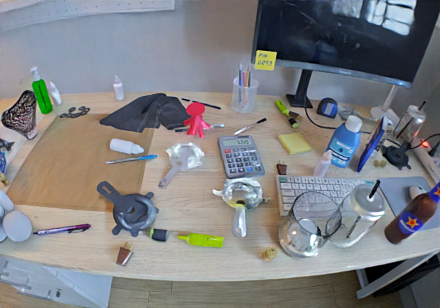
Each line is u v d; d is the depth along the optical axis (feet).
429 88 2.893
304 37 1.745
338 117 2.754
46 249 1.386
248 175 1.954
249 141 2.212
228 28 2.455
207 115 2.570
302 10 1.597
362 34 1.693
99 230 1.546
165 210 1.712
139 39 2.497
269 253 1.391
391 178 2.049
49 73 2.674
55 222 1.543
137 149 2.043
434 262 2.541
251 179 1.971
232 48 2.627
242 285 3.544
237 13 2.334
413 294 3.020
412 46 1.712
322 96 3.091
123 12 2.255
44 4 1.981
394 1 1.463
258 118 2.591
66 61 2.590
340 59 1.860
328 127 2.549
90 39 2.432
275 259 1.488
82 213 1.626
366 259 1.479
